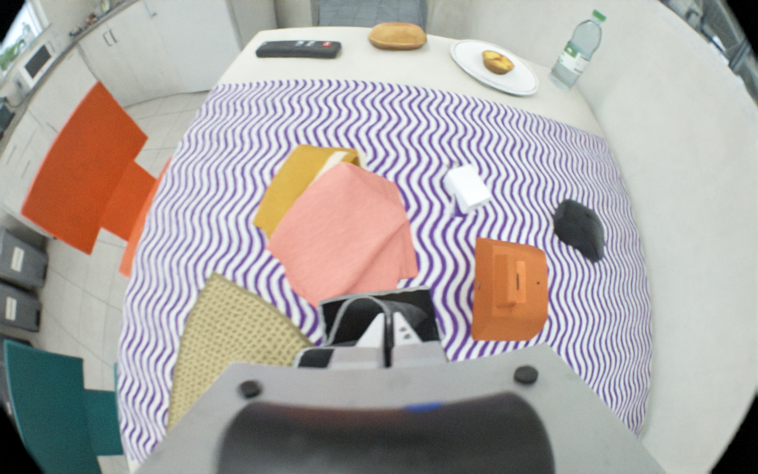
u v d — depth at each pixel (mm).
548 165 333
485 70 414
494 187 308
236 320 226
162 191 276
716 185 134
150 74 1165
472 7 1194
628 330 235
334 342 221
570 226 262
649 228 296
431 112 353
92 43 692
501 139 344
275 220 259
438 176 308
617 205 319
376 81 377
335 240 244
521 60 432
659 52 192
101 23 594
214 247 256
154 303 222
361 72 386
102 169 412
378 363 69
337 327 229
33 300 581
